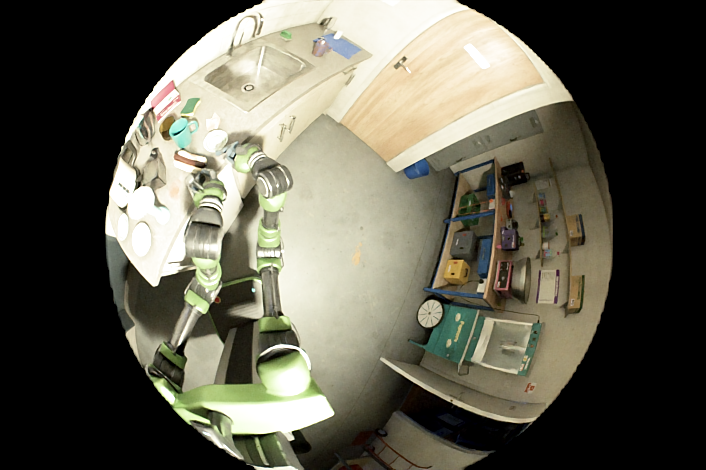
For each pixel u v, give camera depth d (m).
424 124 1.426
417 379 1.310
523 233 1.893
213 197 0.308
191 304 0.392
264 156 0.403
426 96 1.167
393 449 1.193
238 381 0.425
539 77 0.414
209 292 0.451
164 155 0.354
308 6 0.442
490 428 1.629
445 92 1.056
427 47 0.768
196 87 0.384
